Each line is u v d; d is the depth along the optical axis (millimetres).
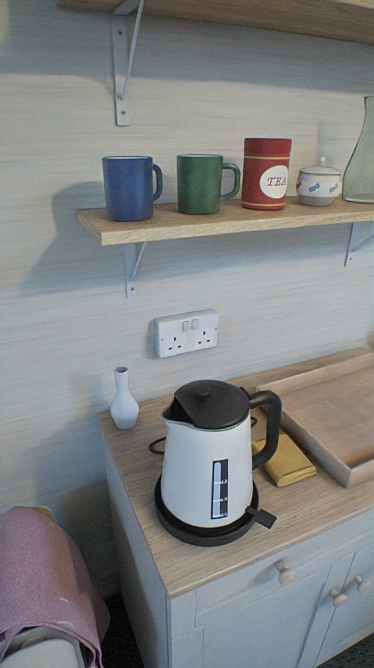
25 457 923
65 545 809
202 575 582
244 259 936
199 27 691
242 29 720
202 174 654
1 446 886
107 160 596
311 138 873
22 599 628
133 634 1157
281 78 789
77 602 719
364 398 968
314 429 867
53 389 879
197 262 890
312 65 802
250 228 661
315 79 818
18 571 665
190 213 688
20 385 843
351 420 894
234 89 762
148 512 681
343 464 722
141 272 846
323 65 812
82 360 877
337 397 972
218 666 781
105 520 1117
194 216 676
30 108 643
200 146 783
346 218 734
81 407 927
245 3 580
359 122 904
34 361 833
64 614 661
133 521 757
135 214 627
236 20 674
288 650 898
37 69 624
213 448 565
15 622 600
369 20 645
